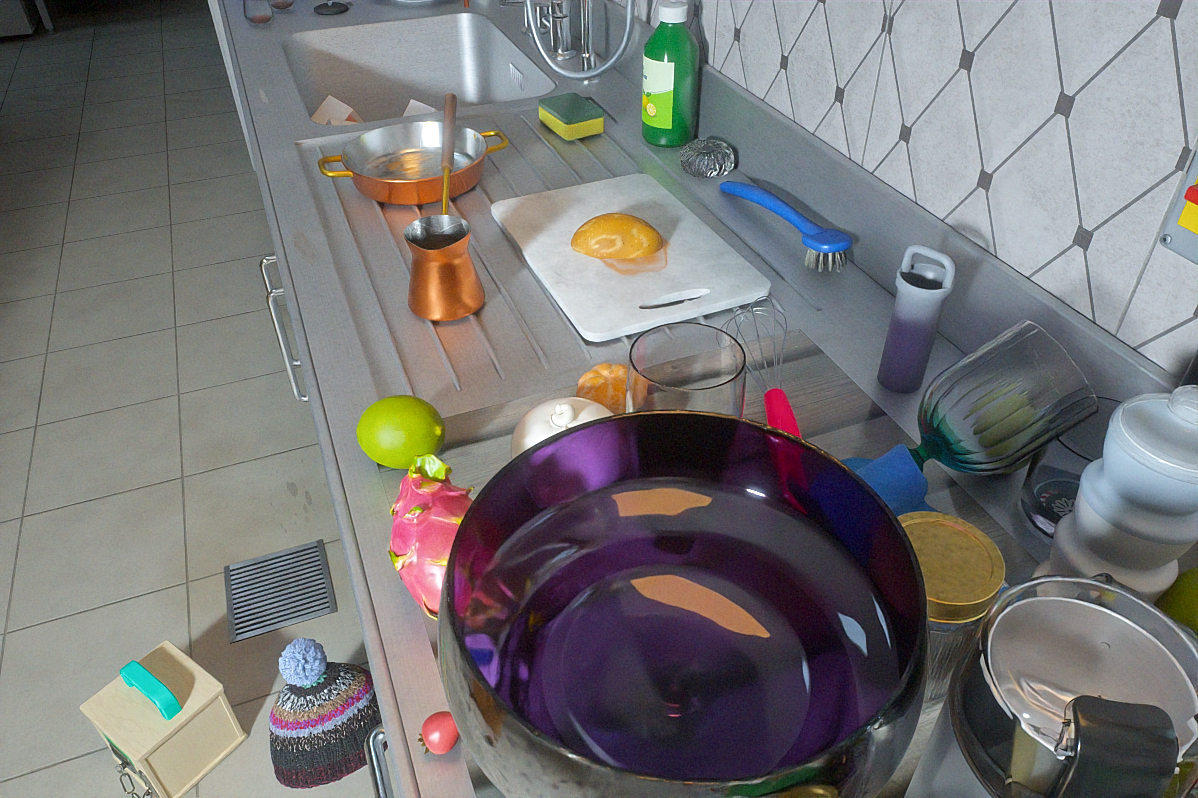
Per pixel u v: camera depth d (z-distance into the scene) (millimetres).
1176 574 578
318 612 1731
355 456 756
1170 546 542
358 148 1190
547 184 1169
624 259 993
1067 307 747
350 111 1674
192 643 1681
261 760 1497
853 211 977
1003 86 761
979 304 830
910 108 876
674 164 1210
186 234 2937
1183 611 570
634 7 1293
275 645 1677
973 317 841
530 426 698
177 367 2363
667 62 1175
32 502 1975
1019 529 686
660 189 1130
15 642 1686
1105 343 708
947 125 834
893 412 797
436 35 1776
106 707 1403
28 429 2170
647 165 1222
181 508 1958
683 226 1053
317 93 1751
